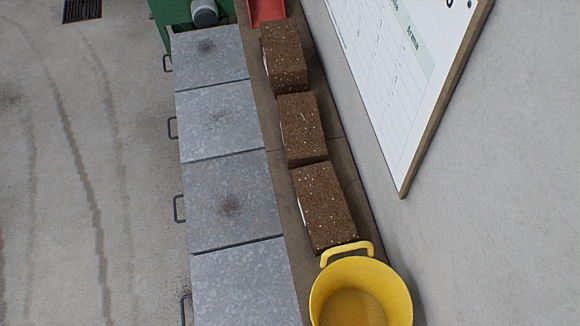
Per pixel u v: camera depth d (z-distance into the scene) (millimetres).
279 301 1404
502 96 389
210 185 1636
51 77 2859
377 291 816
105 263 2177
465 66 442
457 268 561
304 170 948
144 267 2163
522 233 400
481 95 423
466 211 504
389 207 815
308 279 871
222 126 1783
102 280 2132
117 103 2730
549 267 371
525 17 338
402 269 811
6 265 2181
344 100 1009
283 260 1477
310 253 900
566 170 327
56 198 2379
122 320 2029
